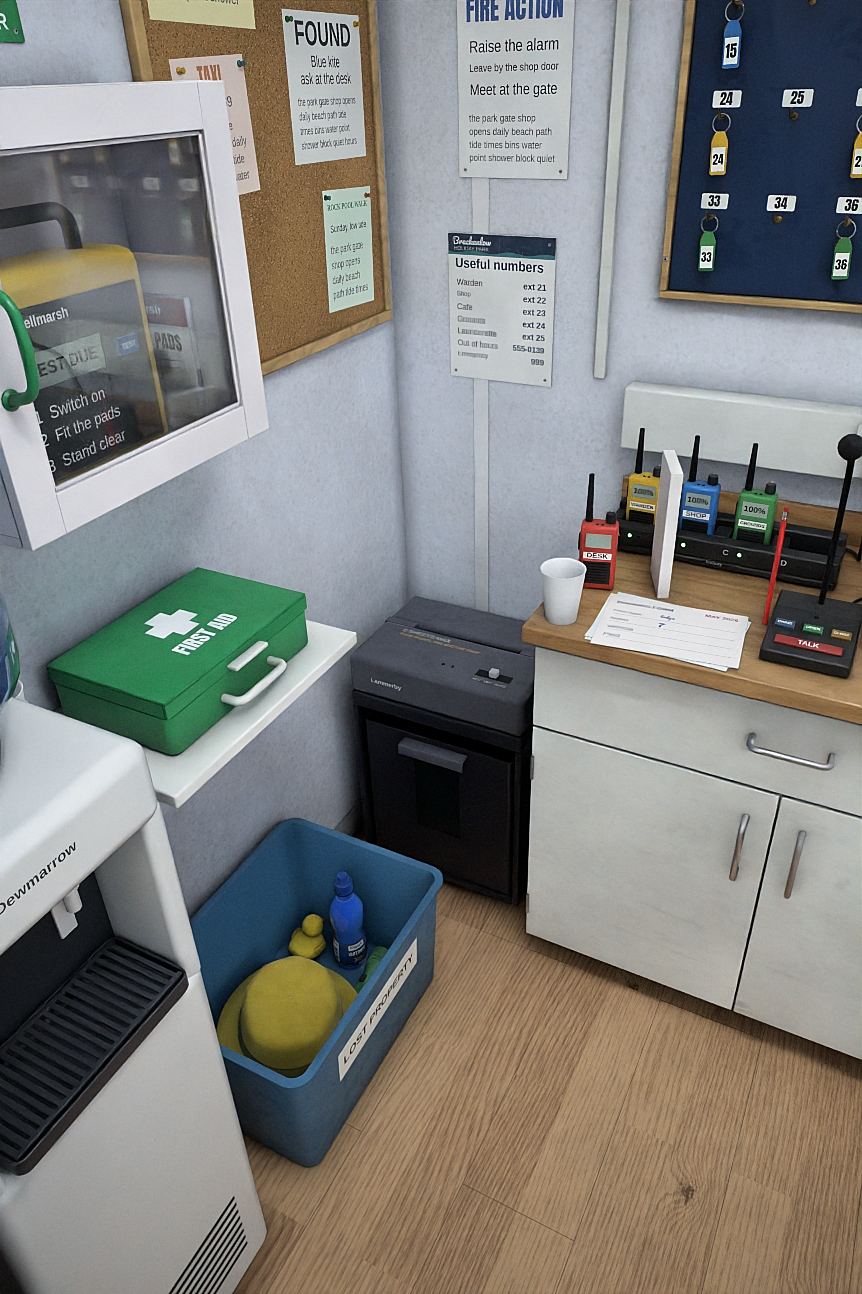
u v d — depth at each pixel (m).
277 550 1.623
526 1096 1.594
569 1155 1.506
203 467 1.400
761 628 1.368
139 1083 1.004
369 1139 1.537
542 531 1.878
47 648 1.207
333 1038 1.398
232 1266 1.305
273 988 1.602
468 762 1.779
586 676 1.420
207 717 1.180
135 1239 1.066
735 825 1.428
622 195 1.497
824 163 1.333
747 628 1.366
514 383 1.747
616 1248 1.386
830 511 1.576
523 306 1.661
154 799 0.922
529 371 1.717
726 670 1.275
